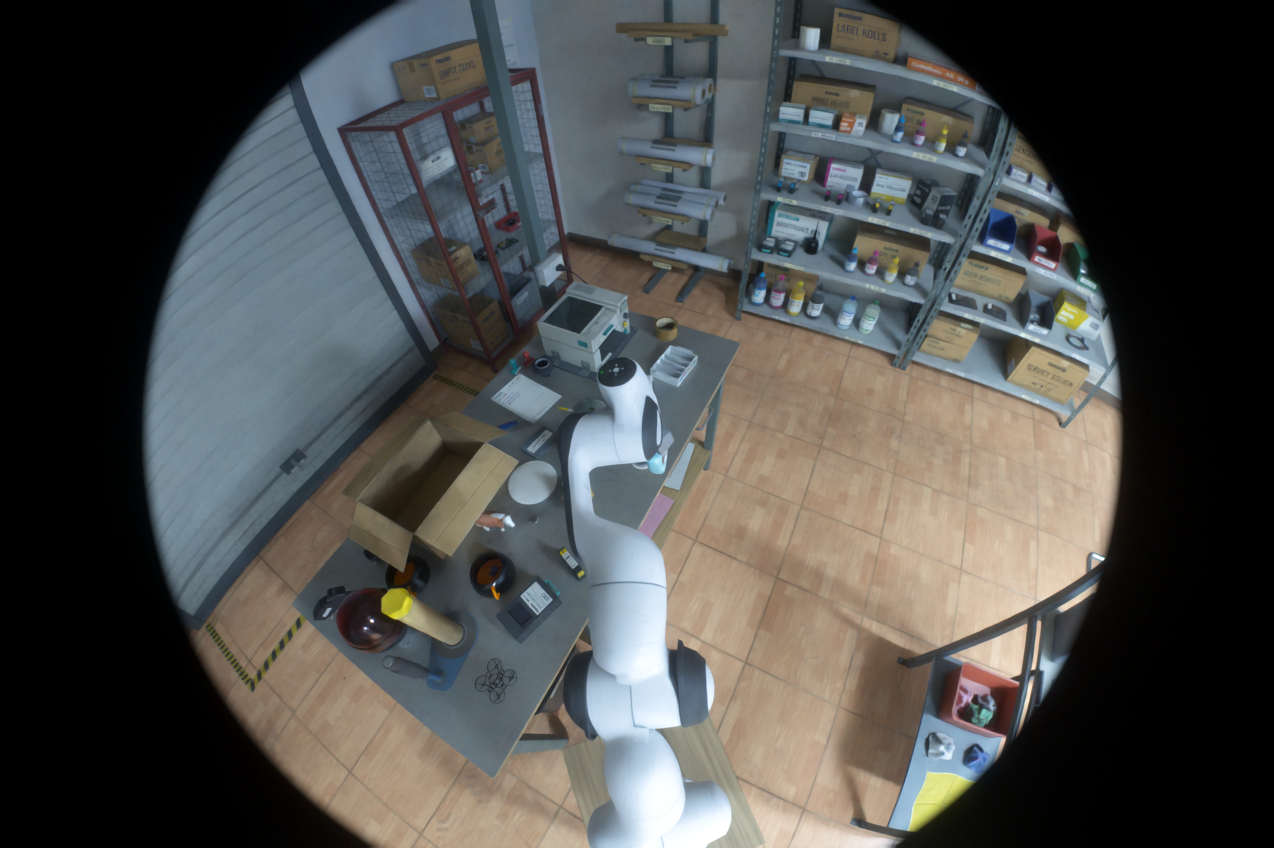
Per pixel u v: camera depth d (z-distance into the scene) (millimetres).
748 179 2651
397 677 955
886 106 1974
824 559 1917
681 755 989
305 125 1569
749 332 2884
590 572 590
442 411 2613
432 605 1062
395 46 1790
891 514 2024
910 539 1939
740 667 1671
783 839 1291
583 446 705
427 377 2782
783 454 2276
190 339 1494
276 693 1643
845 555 1921
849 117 1799
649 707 542
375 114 1837
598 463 725
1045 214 1798
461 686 942
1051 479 2055
